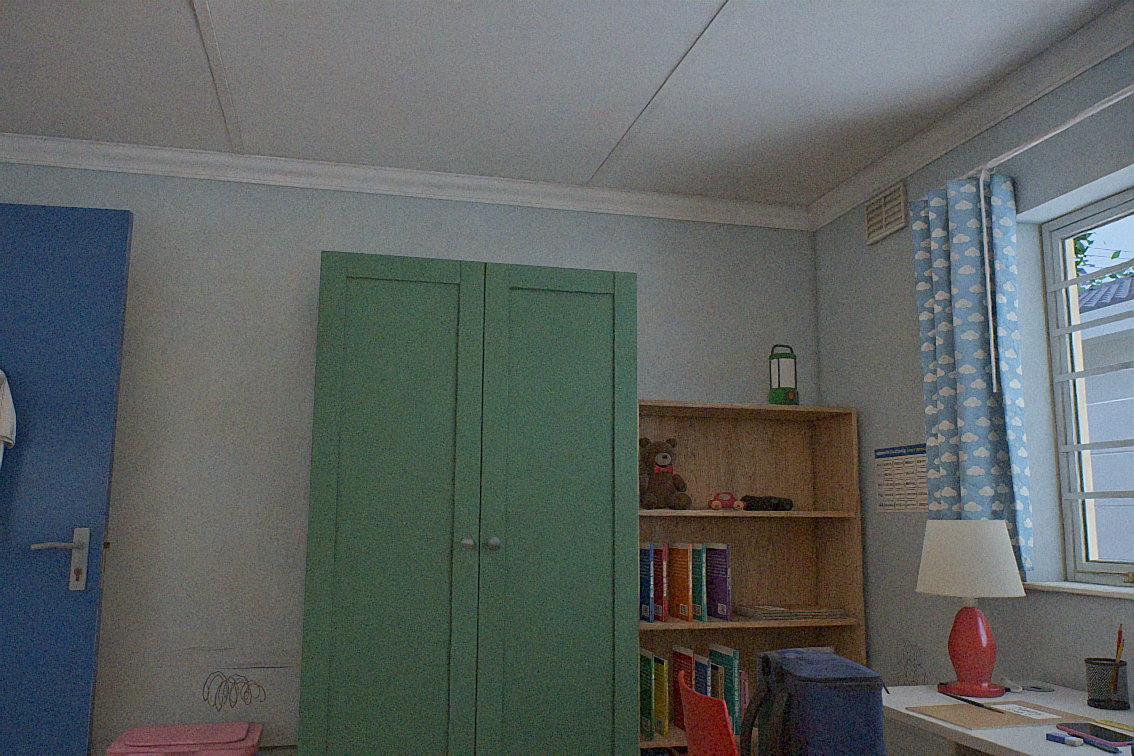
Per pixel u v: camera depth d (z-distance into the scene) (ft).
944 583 7.078
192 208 10.144
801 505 11.197
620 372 9.026
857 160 10.205
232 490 9.812
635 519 8.843
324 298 8.462
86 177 9.931
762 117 9.131
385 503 8.346
